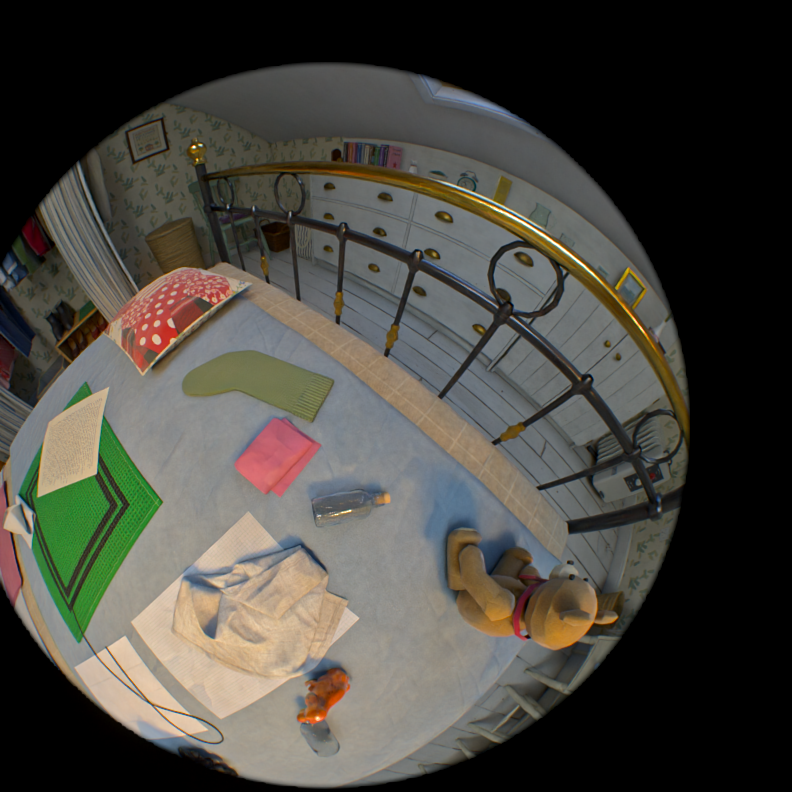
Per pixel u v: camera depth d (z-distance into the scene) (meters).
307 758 0.101
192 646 0.193
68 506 0.258
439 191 0.151
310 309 0.488
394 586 0.246
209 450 0.324
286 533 0.276
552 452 0.945
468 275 0.878
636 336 0.079
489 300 0.212
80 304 1.013
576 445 0.897
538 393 0.963
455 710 0.136
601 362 0.562
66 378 0.397
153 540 0.259
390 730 0.134
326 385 0.361
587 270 0.095
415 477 0.310
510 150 0.309
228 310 0.470
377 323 1.308
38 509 0.240
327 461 0.320
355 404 0.361
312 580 0.229
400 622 0.224
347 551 0.267
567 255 0.103
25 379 0.840
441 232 0.808
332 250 1.377
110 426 0.338
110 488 0.284
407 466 0.317
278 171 0.244
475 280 0.869
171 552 0.255
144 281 1.360
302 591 0.222
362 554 0.266
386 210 0.901
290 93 0.368
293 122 0.693
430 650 0.201
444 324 1.196
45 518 0.236
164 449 0.322
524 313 0.188
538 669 0.414
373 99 0.349
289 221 0.331
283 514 0.287
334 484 0.306
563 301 0.585
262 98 0.407
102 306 0.870
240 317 0.457
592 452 0.910
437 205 0.710
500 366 1.078
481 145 0.391
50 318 0.776
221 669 0.184
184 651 0.189
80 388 0.378
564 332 0.663
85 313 0.963
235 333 0.434
